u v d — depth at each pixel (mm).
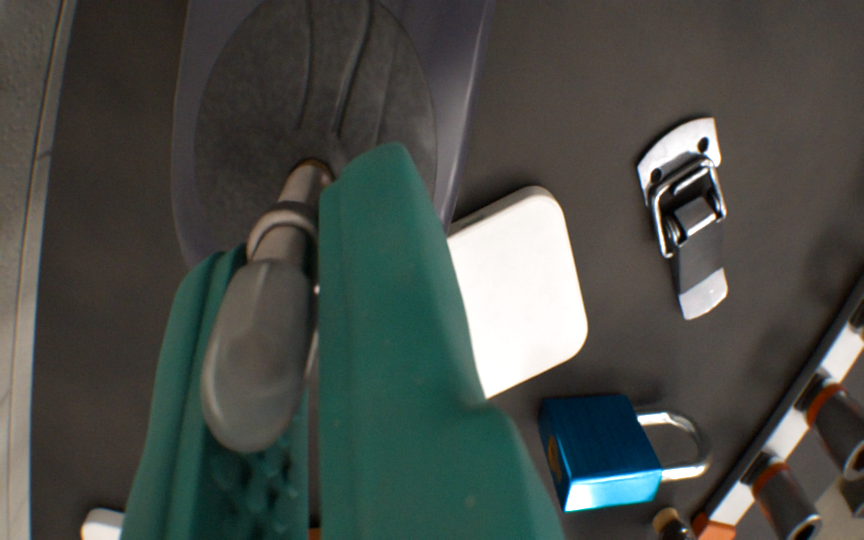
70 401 187
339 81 71
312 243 55
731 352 218
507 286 175
